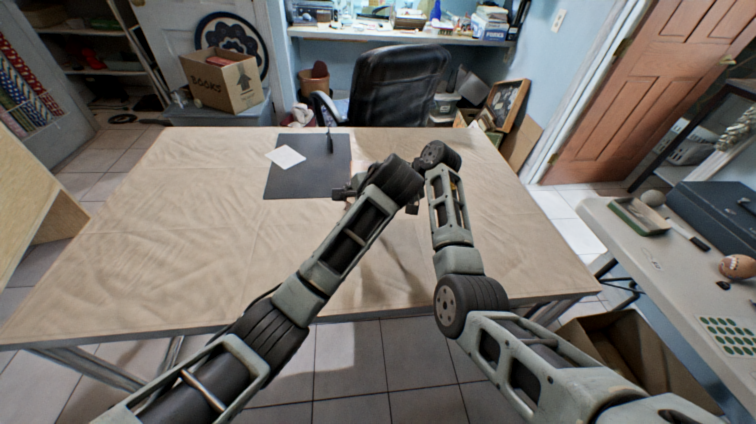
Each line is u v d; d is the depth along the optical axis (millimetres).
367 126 1331
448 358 1263
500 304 405
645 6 1420
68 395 1071
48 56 1978
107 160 2090
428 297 649
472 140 1185
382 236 771
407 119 1418
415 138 1164
